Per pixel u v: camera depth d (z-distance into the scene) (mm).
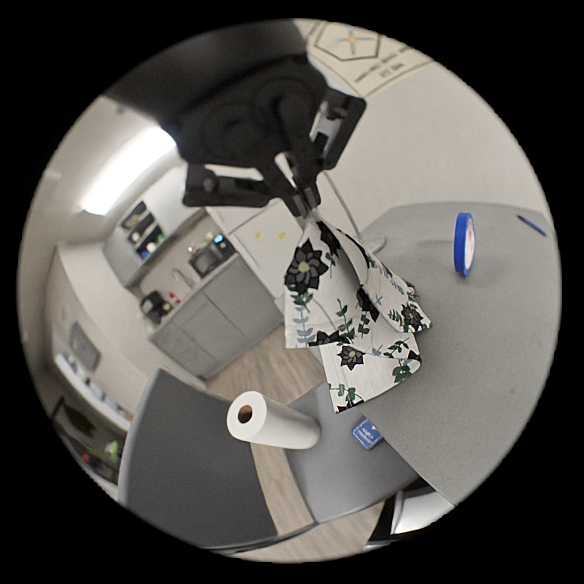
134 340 974
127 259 1102
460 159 145
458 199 254
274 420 201
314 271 128
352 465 170
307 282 129
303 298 132
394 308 151
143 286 1488
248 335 1591
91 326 555
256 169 63
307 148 59
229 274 1368
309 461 221
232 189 76
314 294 132
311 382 936
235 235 1207
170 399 194
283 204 1265
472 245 125
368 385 141
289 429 215
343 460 191
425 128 165
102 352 630
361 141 414
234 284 1408
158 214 1138
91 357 507
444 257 192
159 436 111
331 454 217
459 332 105
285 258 1409
